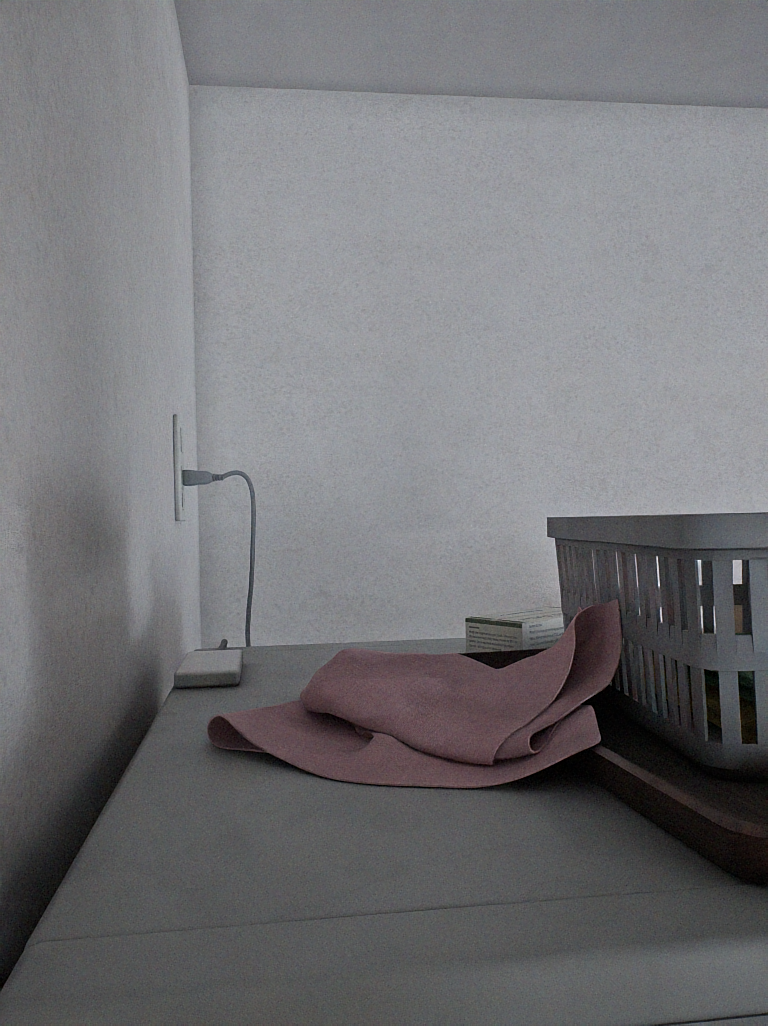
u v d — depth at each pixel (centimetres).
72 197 46.8
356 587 131.2
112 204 59.4
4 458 33.5
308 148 130.6
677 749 38.0
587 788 36.4
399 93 132.5
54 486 41.3
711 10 112.4
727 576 33.5
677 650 36.2
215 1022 21.2
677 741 37.2
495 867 28.4
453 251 133.4
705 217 138.8
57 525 41.8
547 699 41.6
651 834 31.0
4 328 33.9
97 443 52.2
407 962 22.5
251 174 129.5
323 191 130.9
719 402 138.9
